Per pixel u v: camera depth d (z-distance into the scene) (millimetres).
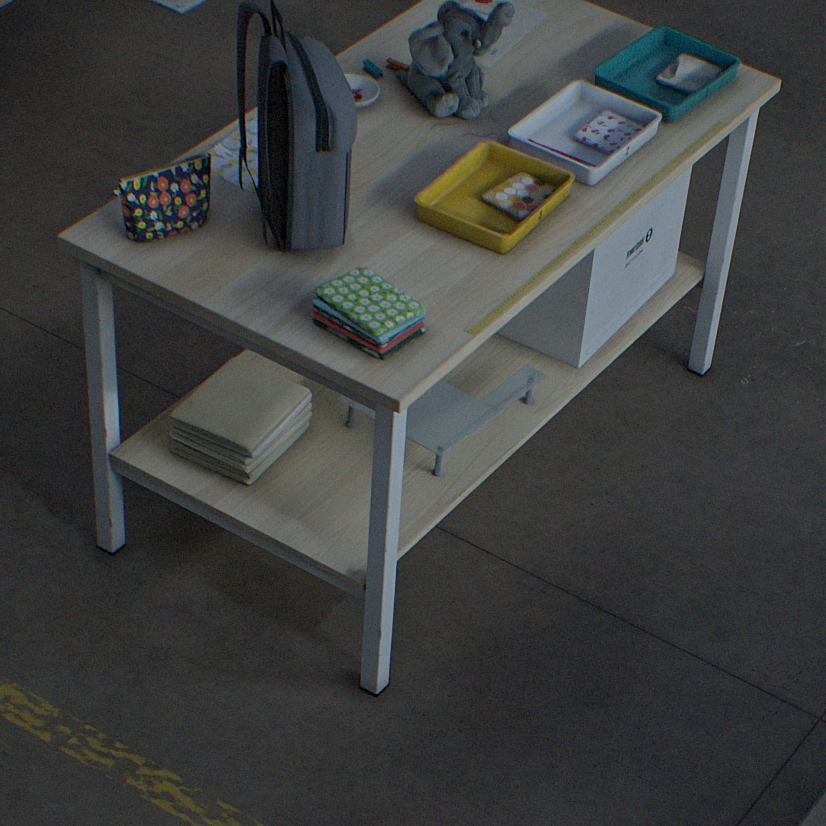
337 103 3935
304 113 3925
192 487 4445
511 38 4845
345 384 3942
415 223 4293
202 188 4155
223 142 4422
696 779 4418
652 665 4638
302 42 3987
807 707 4599
